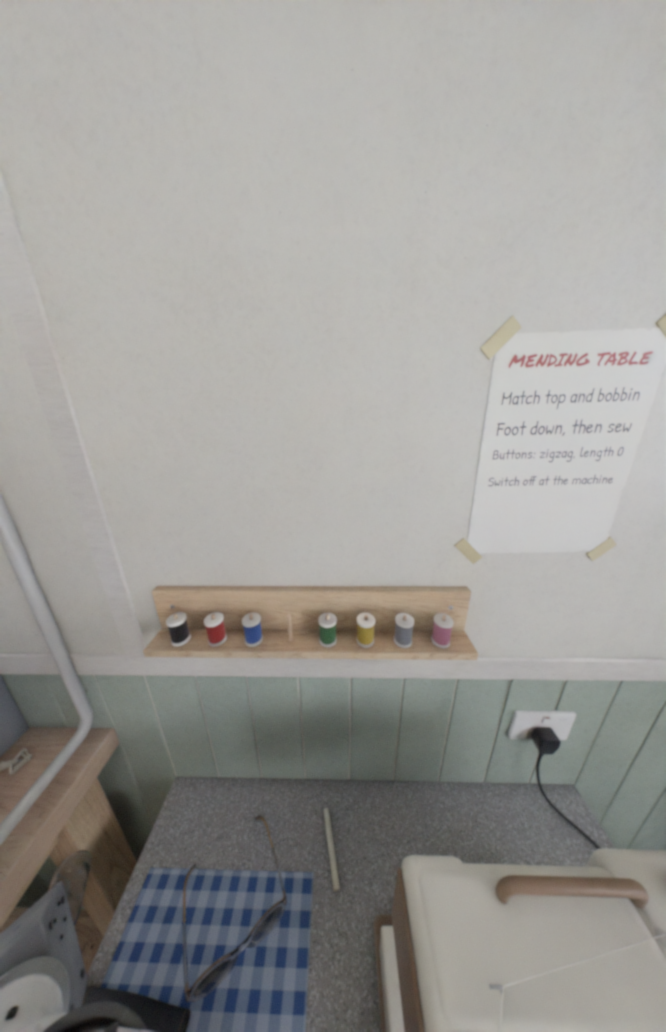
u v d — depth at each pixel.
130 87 0.258
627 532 0.393
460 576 0.423
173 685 0.508
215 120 0.264
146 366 0.336
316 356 0.328
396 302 0.309
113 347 0.330
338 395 0.342
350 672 0.484
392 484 0.378
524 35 0.242
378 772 0.579
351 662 0.477
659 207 0.277
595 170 0.269
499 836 0.506
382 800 0.556
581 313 0.308
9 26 0.247
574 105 0.255
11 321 0.323
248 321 0.318
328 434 0.358
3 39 0.249
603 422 0.344
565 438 0.351
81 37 0.248
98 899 0.575
